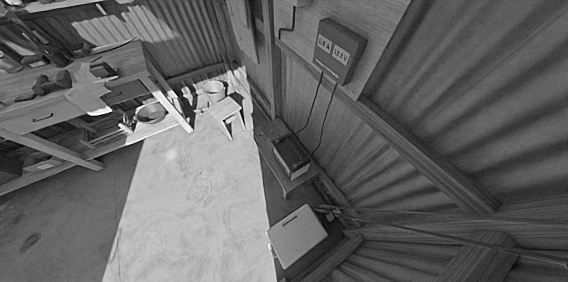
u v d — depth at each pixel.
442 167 0.478
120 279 1.218
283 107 1.530
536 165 0.355
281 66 1.166
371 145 0.766
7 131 1.086
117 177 1.659
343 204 1.201
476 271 0.344
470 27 0.345
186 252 1.320
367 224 1.080
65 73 1.083
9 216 1.437
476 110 0.396
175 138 1.933
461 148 0.454
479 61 0.353
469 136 0.426
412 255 0.619
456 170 0.473
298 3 0.560
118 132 1.684
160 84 1.957
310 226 1.156
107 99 1.259
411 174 0.639
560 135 0.303
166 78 1.978
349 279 0.761
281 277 1.242
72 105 1.169
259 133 1.480
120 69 1.231
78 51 1.307
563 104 0.291
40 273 1.224
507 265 0.349
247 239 1.378
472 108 0.397
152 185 1.619
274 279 1.235
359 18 0.467
